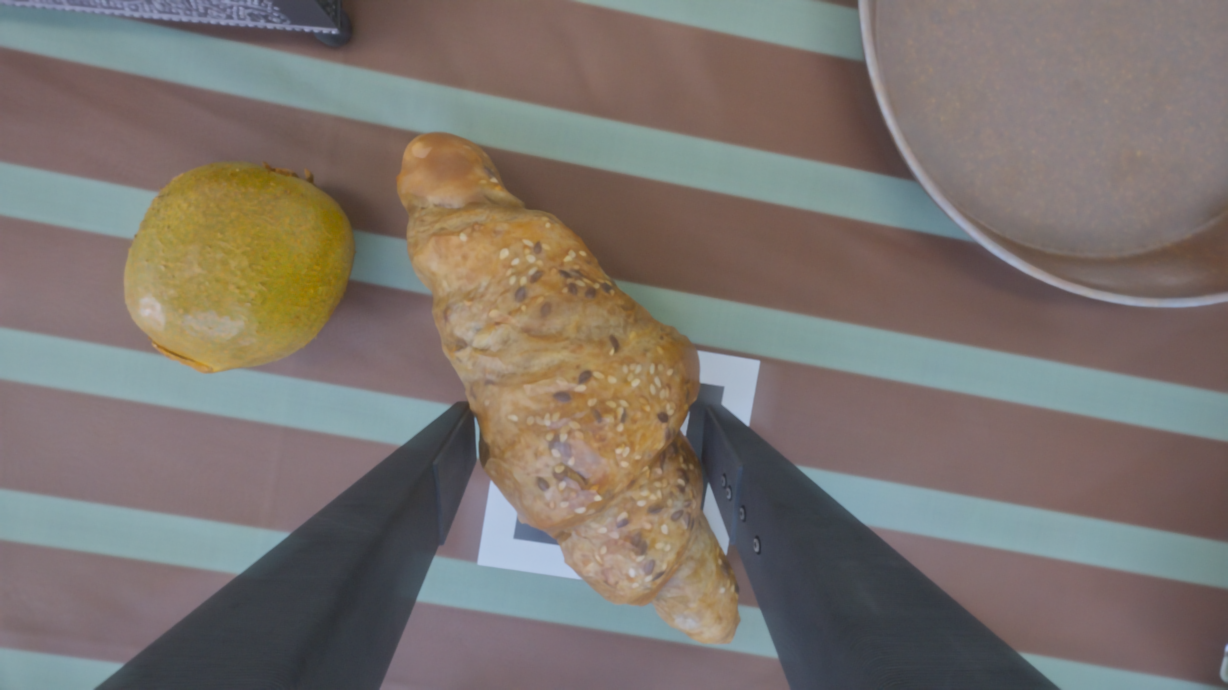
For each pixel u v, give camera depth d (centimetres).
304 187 13.4
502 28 16.3
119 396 16.3
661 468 13.5
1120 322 17.4
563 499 12.4
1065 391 17.5
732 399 17.0
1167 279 15.7
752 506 10.9
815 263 16.9
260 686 5.9
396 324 16.5
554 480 12.4
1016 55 16.4
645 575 13.2
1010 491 17.5
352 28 16.1
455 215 13.2
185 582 16.6
